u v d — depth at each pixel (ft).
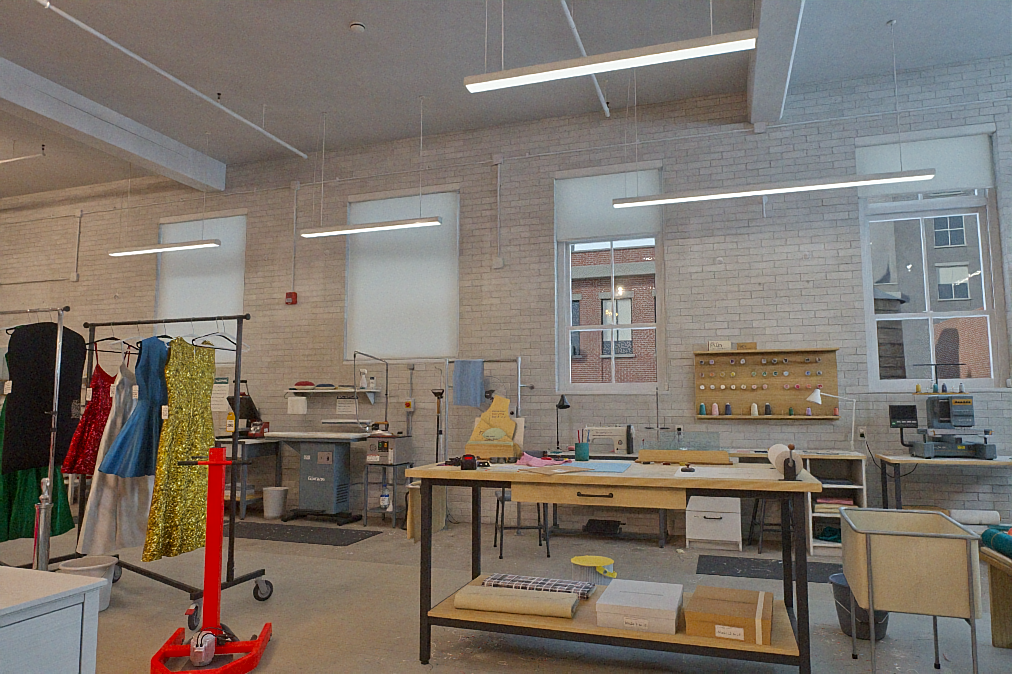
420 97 20.556
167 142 23.597
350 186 24.433
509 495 17.187
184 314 26.570
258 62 18.492
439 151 23.383
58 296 28.741
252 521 21.833
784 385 18.900
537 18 16.410
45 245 29.309
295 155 25.369
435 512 11.452
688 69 18.922
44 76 19.173
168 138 23.645
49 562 13.806
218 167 26.008
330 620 11.851
